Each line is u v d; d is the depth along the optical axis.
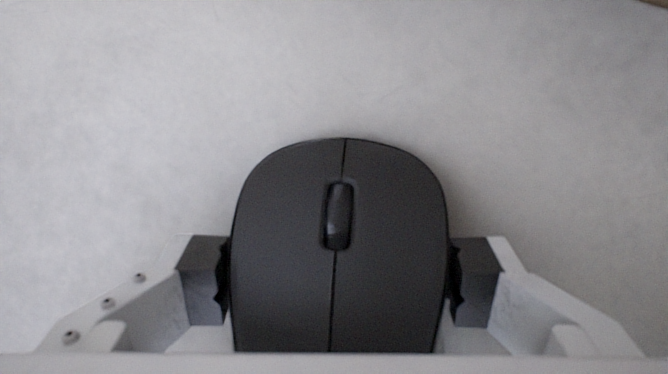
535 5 0.122
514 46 0.123
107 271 0.134
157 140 0.131
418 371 0.063
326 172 0.109
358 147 0.116
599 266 0.124
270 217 0.106
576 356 0.068
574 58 0.122
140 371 0.063
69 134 0.133
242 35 0.128
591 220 0.124
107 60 0.131
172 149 0.131
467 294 0.101
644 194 0.122
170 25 0.129
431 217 0.106
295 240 0.102
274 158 0.117
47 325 0.137
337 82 0.127
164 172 0.131
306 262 0.100
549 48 0.122
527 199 0.125
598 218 0.124
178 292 0.099
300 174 0.110
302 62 0.127
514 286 0.095
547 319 0.089
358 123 0.127
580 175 0.123
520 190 0.125
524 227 0.125
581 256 0.124
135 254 0.133
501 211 0.125
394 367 0.064
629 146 0.122
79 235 0.134
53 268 0.135
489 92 0.124
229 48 0.128
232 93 0.129
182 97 0.130
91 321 0.082
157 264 0.100
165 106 0.130
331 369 0.064
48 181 0.134
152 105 0.131
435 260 0.101
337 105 0.127
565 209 0.124
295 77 0.127
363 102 0.126
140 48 0.130
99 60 0.131
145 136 0.131
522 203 0.125
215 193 0.131
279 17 0.127
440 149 0.126
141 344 0.093
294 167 0.112
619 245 0.124
